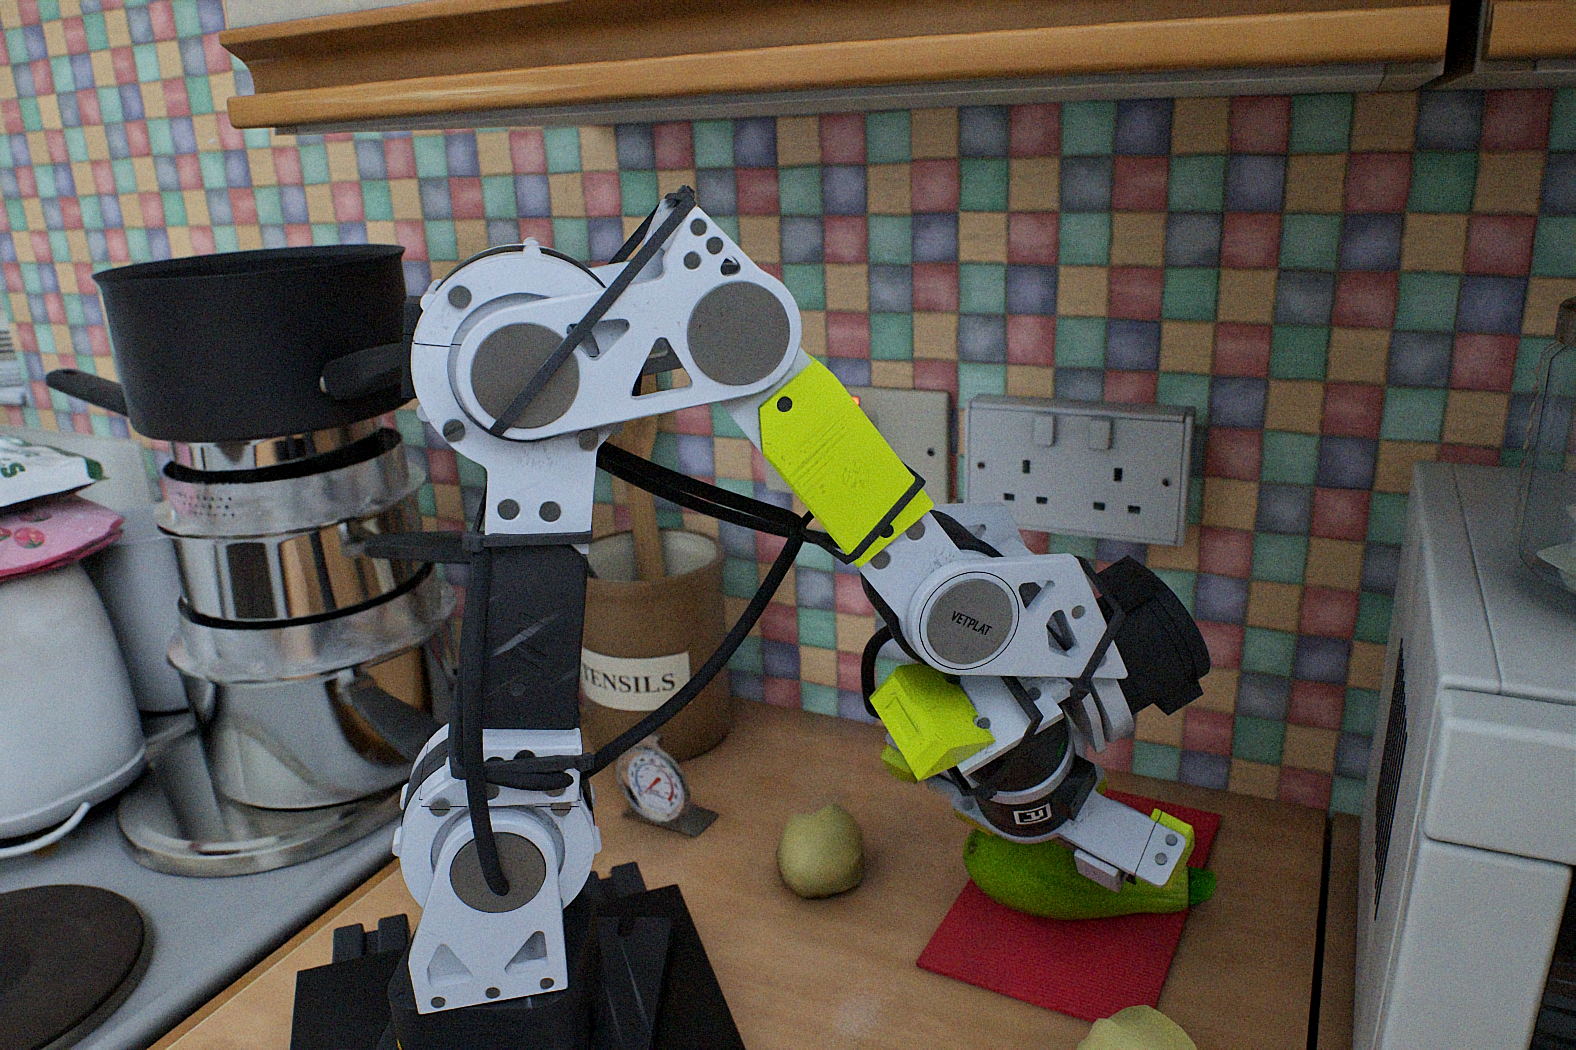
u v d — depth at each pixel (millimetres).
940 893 698
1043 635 466
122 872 756
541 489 412
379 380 667
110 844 788
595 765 453
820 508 433
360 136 943
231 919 706
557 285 391
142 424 718
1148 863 545
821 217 788
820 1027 596
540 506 414
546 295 391
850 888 706
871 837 757
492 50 509
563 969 465
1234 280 684
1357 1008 546
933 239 758
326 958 660
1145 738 804
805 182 784
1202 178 674
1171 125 672
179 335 681
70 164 1118
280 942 688
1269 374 692
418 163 925
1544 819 366
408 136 921
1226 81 395
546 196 881
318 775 783
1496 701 379
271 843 760
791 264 809
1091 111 689
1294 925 653
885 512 440
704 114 646
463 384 383
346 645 771
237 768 786
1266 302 680
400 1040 473
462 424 396
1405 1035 411
